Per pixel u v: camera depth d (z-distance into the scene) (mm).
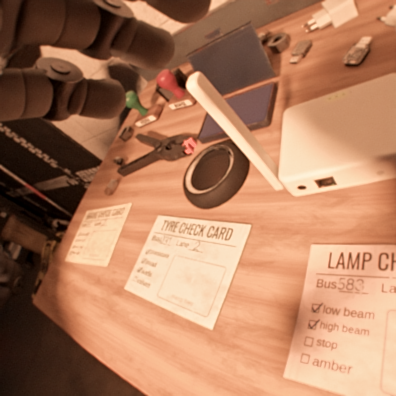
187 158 424
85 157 1380
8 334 2716
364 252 198
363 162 205
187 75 596
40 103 74
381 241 195
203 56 400
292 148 259
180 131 482
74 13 62
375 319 170
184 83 539
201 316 263
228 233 296
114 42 75
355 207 223
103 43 74
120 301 353
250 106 370
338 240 219
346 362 167
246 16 492
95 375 1608
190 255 315
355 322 177
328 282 205
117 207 480
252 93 383
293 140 264
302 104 280
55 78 74
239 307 246
